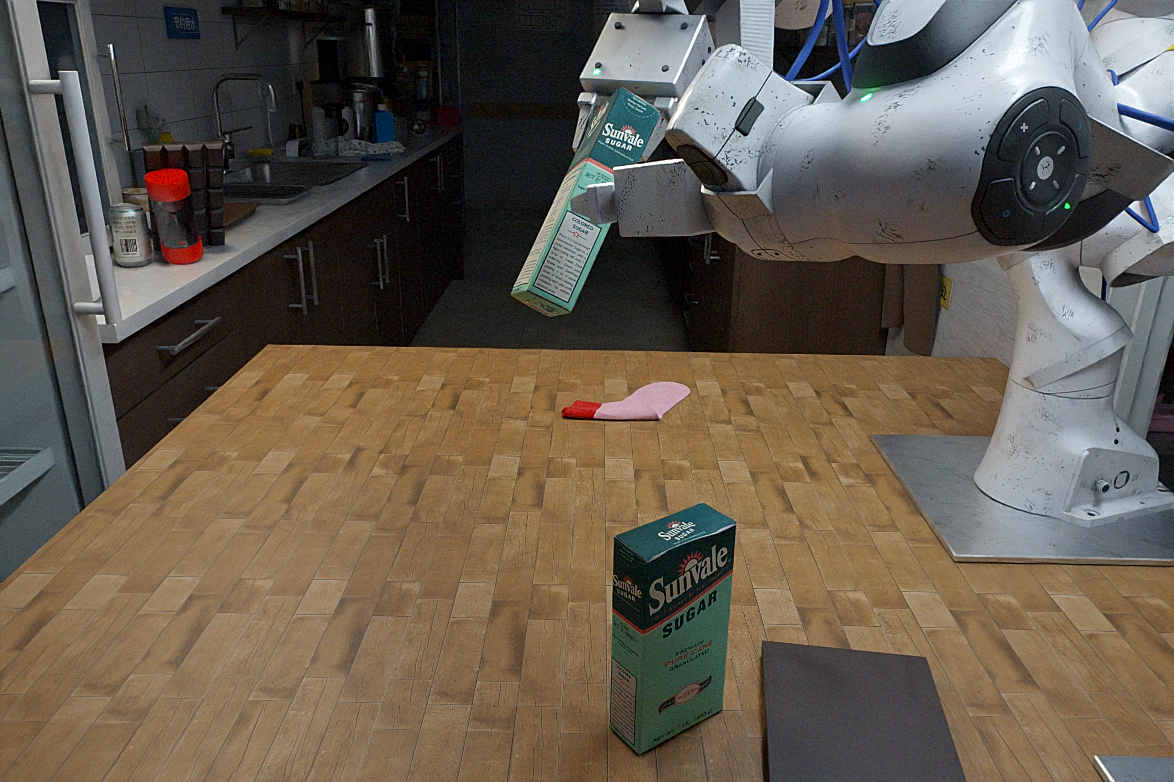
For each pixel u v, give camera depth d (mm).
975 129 386
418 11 5407
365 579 899
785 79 532
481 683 755
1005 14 423
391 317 3383
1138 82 497
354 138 3662
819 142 460
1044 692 755
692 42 748
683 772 666
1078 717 727
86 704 725
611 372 1481
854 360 1556
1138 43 912
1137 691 758
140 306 1460
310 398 1354
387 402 1344
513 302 4769
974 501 1054
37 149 1180
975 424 1296
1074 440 997
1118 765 666
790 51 3266
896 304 2539
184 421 1266
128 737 691
